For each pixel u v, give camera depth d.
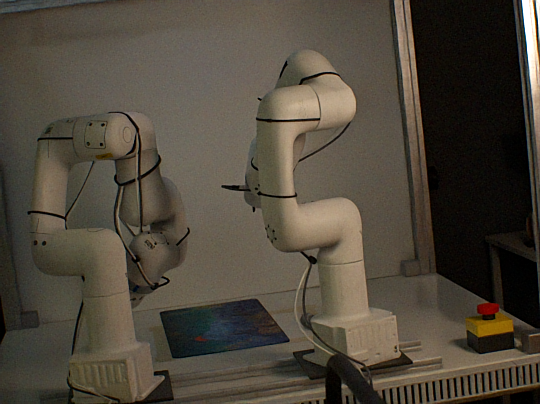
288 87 1.735
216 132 2.554
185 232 1.947
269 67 2.558
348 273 1.797
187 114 2.539
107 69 2.501
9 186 2.493
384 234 2.640
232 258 2.589
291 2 2.550
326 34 2.570
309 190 2.601
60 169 1.826
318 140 2.592
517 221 3.295
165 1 2.506
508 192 3.282
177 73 2.527
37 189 1.802
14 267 2.507
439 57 3.209
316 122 1.740
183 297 2.580
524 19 1.752
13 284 2.476
